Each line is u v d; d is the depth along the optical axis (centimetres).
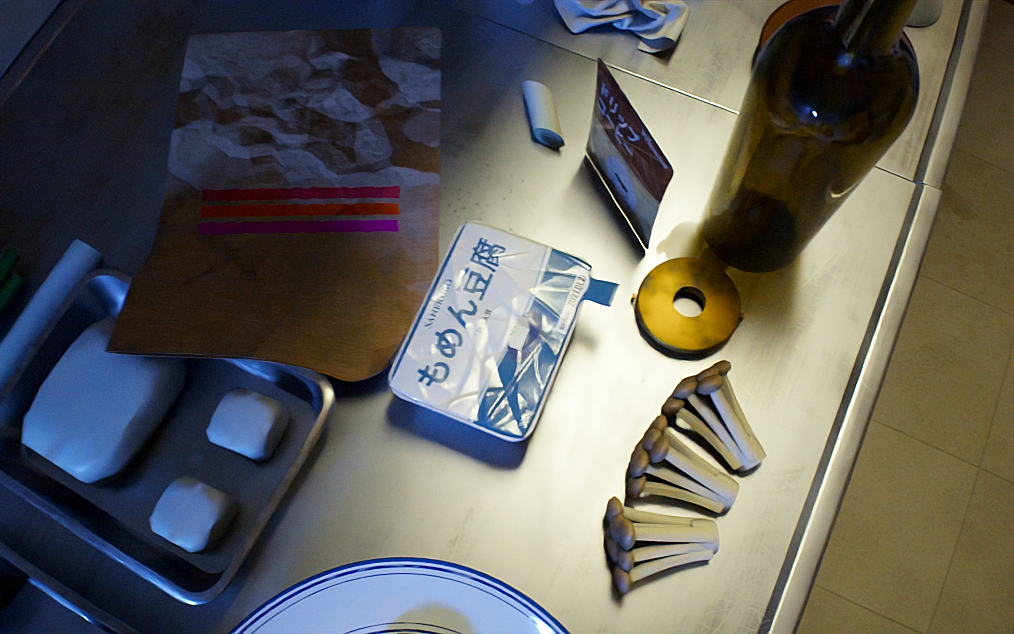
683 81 64.6
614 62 65.5
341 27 67.7
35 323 56.7
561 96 64.5
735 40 65.9
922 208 59.4
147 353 51.9
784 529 51.9
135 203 62.3
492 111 64.2
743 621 50.0
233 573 48.8
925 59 64.7
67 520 50.2
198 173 62.9
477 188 61.8
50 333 54.9
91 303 57.2
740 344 56.5
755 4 67.1
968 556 130.7
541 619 47.2
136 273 56.7
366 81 65.5
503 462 54.1
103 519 53.1
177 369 54.6
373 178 62.2
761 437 54.1
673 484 52.3
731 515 52.4
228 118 64.7
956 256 150.2
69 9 58.2
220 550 52.6
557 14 67.5
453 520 52.8
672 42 64.3
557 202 61.1
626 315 57.6
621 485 53.3
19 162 59.4
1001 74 164.9
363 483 53.9
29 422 51.7
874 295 57.5
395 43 66.8
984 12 66.0
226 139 64.0
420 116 64.1
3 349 55.8
